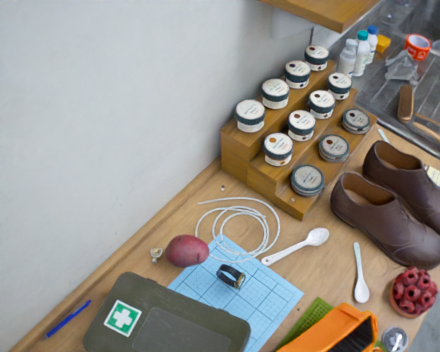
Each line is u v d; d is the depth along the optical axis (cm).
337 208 80.8
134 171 69.4
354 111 95.1
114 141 60.7
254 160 82.9
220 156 92.5
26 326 65.9
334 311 63.4
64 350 66.6
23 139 45.8
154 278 76.1
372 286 72.9
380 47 120.1
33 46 39.9
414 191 79.0
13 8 35.2
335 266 76.2
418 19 159.7
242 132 80.9
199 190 89.1
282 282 74.4
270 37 82.2
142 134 65.6
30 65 41.0
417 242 72.3
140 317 63.0
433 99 107.2
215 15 63.3
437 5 153.5
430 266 71.8
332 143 88.6
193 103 72.8
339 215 81.7
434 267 72.5
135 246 79.7
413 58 119.3
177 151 77.5
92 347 59.6
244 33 73.3
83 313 71.5
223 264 70.8
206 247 74.5
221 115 83.9
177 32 58.4
